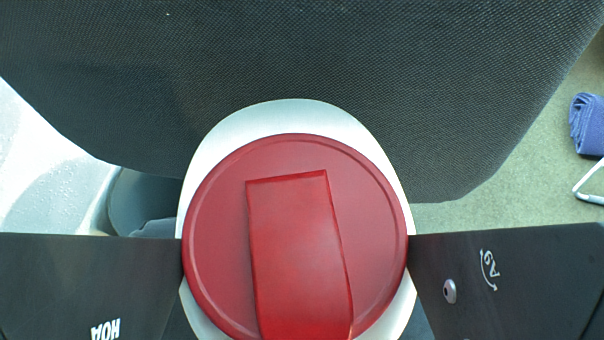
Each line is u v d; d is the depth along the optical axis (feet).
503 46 0.651
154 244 0.353
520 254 0.222
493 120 0.810
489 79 0.717
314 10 0.653
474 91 0.748
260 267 0.393
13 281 0.176
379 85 0.776
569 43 0.629
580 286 0.175
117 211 2.668
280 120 0.647
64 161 2.302
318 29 0.685
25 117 1.994
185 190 0.541
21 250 0.181
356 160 0.470
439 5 0.603
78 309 0.228
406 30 0.654
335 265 0.391
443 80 0.735
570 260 0.182
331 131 0.606
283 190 0.445
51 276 0.203
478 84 0.731
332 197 0.451
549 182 3.352
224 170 0.471
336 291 0.381
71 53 0.860
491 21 0.614
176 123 1.027
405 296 0.451
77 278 0.228
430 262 0.373
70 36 0.814
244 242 0.432
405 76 0.743
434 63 0.703
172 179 3.194
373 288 0.406
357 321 0.392
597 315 0.167
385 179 0.457
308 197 0.437
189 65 0.830
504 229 0.239
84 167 2.469
